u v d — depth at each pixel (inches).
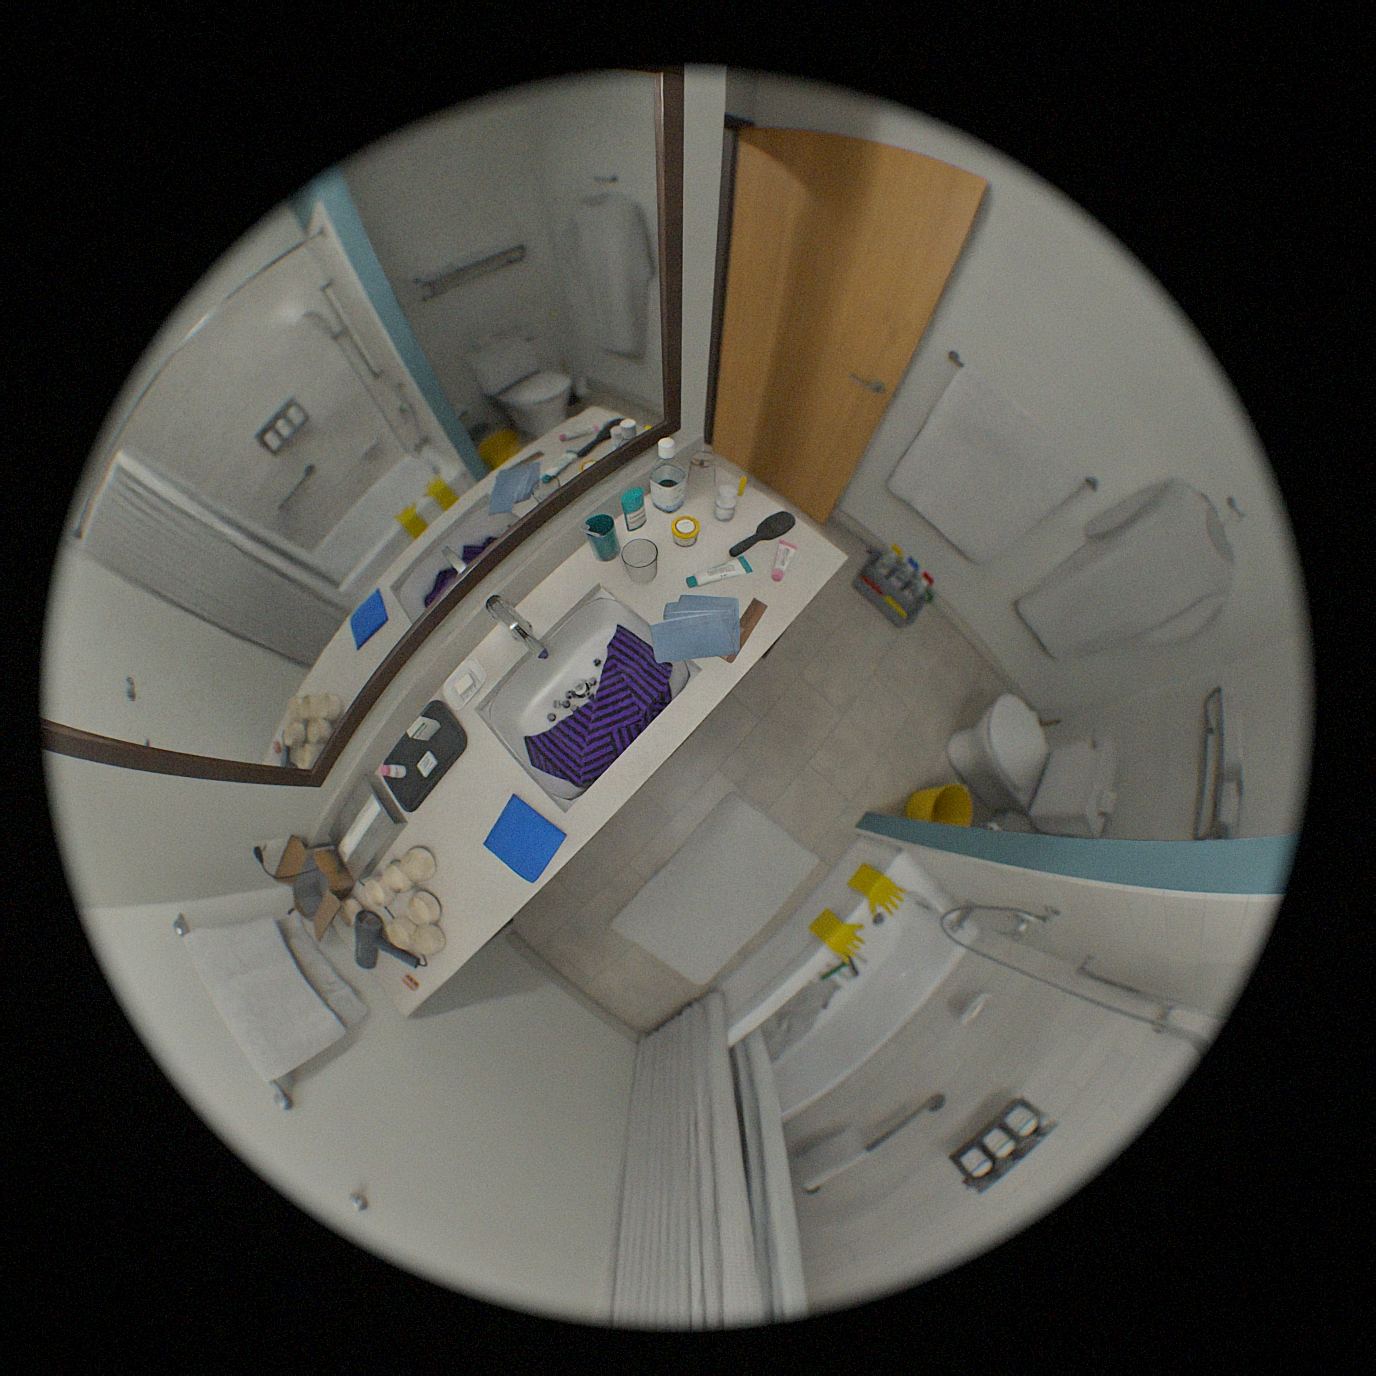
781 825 59.60
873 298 23.31
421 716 28.74
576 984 52.51
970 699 64.52
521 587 30.41
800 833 59.23
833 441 52.22
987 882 28.09
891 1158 13.27
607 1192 12.22
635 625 34.71
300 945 17.21
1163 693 23.54
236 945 9.00
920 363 30.31
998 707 45.42
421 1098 13.65
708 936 55.02
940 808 58.17
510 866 26.32
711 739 62.92
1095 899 12.31
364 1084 10.37
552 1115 21.82
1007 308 12.28
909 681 65.33
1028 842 22.26
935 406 34.93
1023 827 47.64
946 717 63.67
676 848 58.82
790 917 55.09
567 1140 18.72
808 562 32.86
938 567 60.81
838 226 14.60
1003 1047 18.16
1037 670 53.72
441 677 29.24
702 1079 28.29
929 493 46.62
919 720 63.56
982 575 52.60
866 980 49.49
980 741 48.52
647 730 29.31
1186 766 14.41
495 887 26.22
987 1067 17.37
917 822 43.14
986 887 29.09
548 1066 30.15
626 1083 34.72
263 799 15.88
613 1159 18.21
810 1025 47.30
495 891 26.13
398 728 27.91
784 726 63.41
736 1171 12.19
